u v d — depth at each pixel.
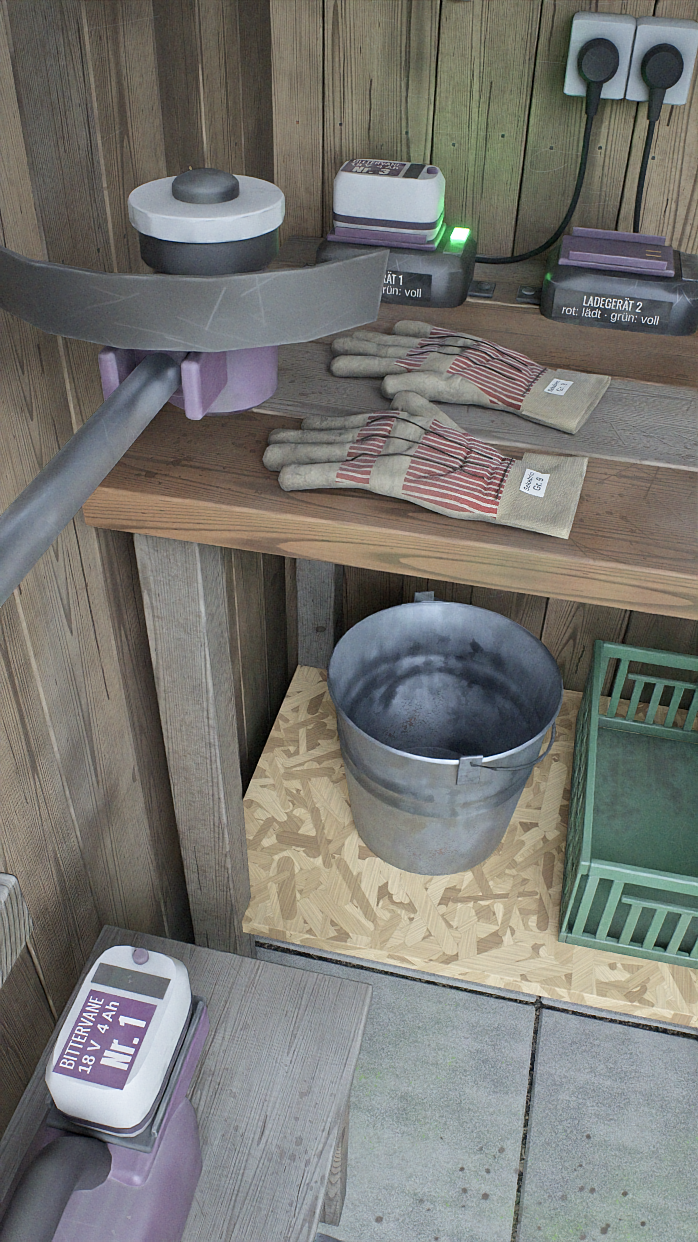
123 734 1.005
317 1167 0.781
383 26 1.059
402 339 0.930
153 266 0.578
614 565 0.703
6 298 0.529
